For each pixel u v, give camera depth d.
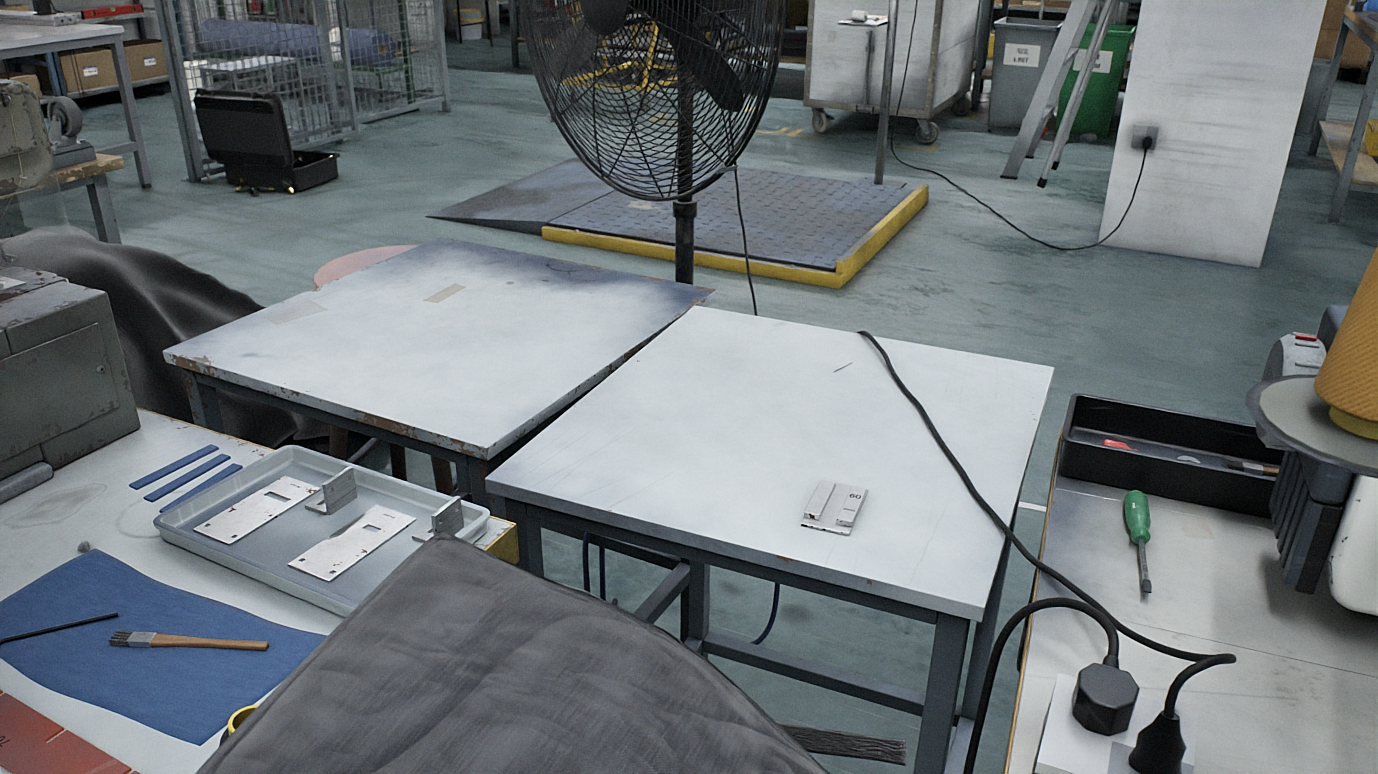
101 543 0.848
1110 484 0.944
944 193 4.751
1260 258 3.831
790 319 3.326
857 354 1.238
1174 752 0.575
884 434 1.055
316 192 4.678
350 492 0.901
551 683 0.379
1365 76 7.915
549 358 1.219
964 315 3.374
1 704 0.673
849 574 0.841
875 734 1.686
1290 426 0.469
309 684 0.370
